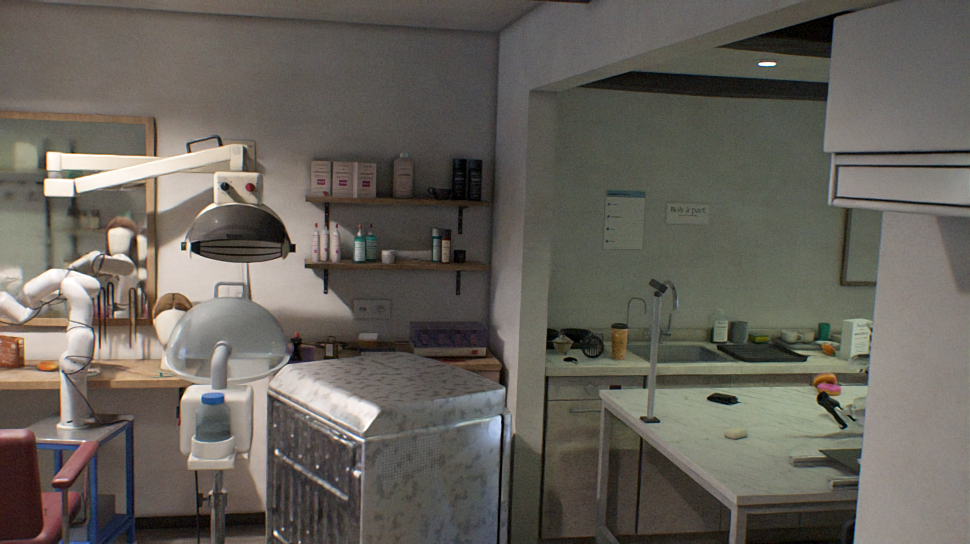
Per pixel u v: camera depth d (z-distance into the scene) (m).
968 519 1.183
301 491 3.176
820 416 3.498
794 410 3.574
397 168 4.070
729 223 4.527
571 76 3.016
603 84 3.822
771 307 4.630
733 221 4.530
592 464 3.936
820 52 2.460
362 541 2.821
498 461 3.136
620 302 4.465
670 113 4.395
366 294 4.212
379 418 2.822
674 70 3.748
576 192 4.351
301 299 4.156
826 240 4.644
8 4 3.768
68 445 3.376
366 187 3.984
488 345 4.341
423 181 4.199
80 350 3.424
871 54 1.109
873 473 1.383
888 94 1.075
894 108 1.064
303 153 4.077
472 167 4.085
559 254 4.372
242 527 4.196
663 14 2.233
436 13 3.711
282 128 4.046
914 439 1.291
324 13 3.812
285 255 3.466
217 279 4.072
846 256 4.658
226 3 3.652
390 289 4.232
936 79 0.993
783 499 2.622
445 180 4.219
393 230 4.200
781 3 1.672
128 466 3.733
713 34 2.012
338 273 4.175
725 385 4.014
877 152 1.219
